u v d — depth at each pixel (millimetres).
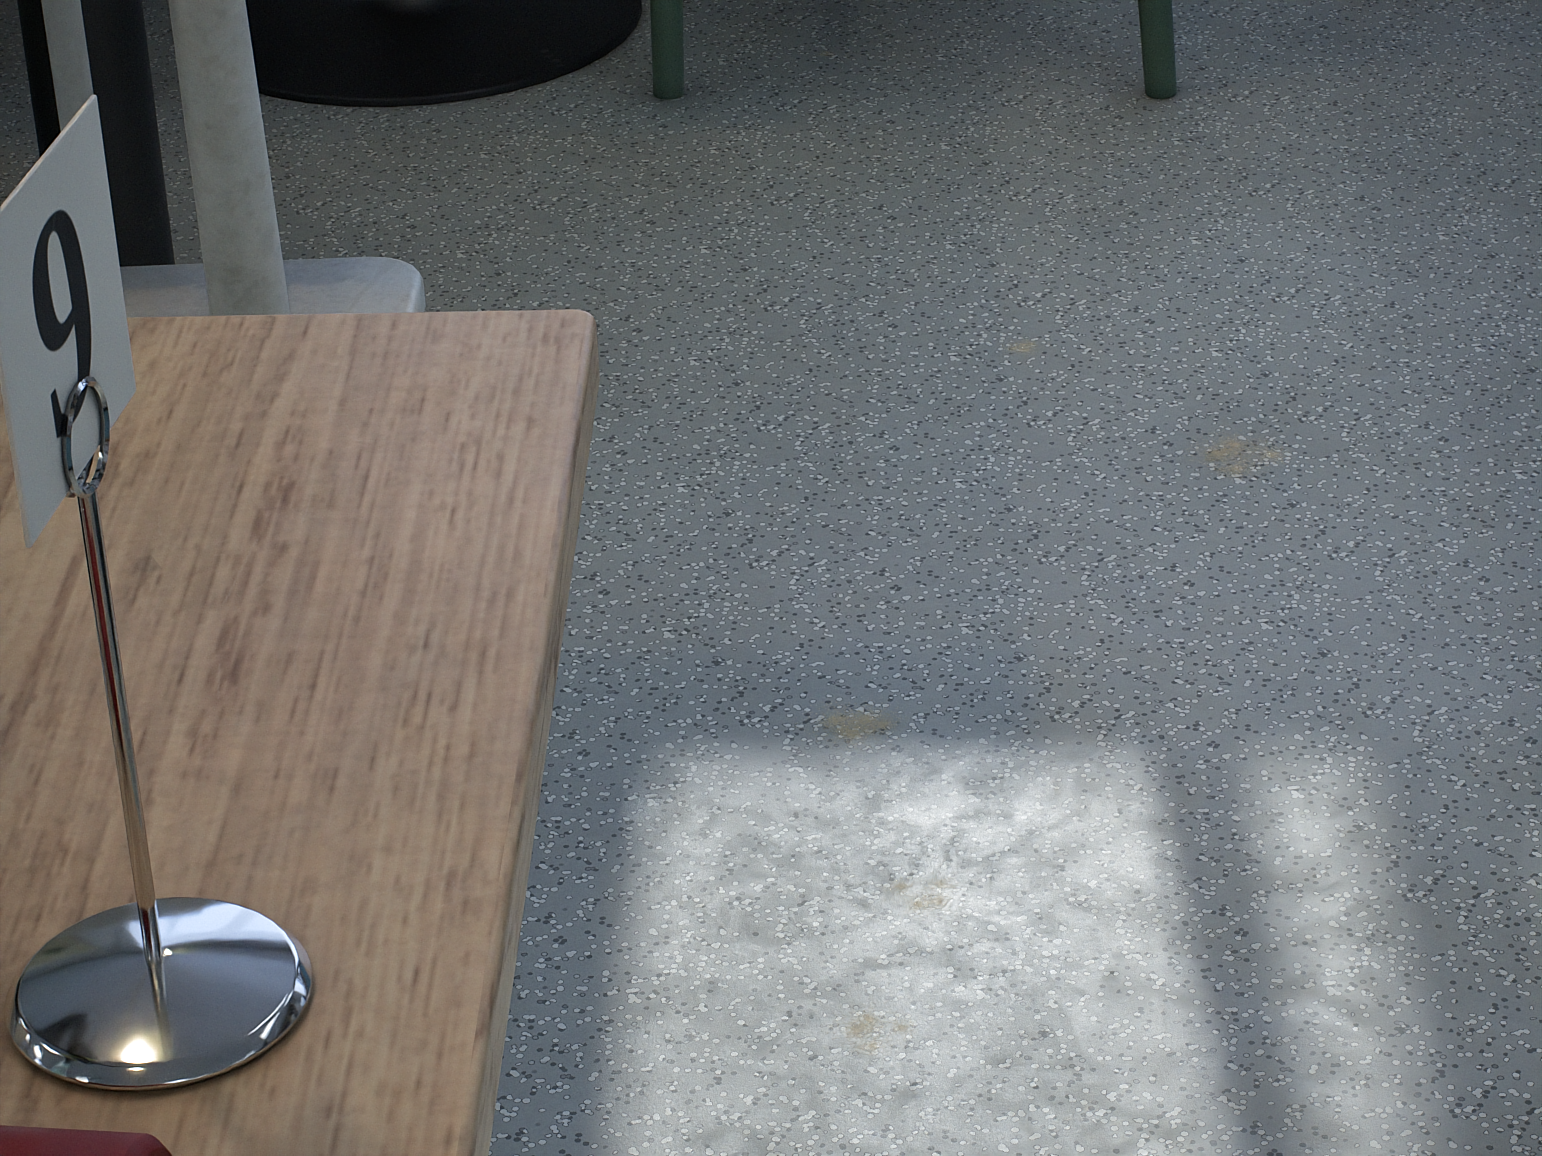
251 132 1323
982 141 3090
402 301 1805
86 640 972
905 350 2750
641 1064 1999
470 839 884
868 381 2707
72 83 1302
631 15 3347
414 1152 781
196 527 1025
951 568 2461
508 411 1080
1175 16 3325
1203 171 3021
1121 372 2707
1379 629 2375
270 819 895
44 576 1003
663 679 2349
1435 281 2825
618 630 2404
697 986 2059
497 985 837
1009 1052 1998
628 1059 2003
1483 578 2427
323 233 2969
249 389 1098
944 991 2048
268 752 921
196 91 1307
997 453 2602
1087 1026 2016
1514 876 2128
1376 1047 1991
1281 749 2254
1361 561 2452
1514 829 2170
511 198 3018
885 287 2847
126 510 1035
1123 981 2051
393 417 1079
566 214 2986
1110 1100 1959
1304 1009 2023
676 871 2159
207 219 1342
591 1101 1972
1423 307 2786
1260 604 2407
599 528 2525
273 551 1011
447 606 982
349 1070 806
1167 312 2792
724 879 2151
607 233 2951
